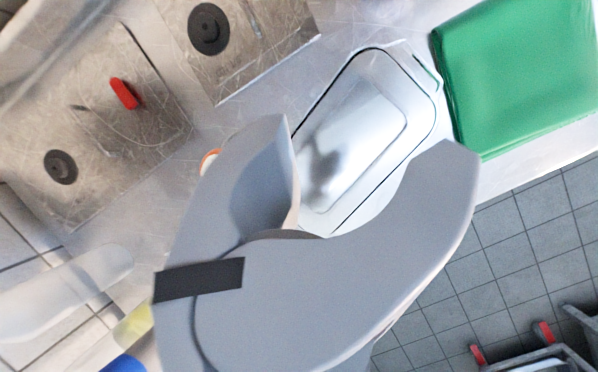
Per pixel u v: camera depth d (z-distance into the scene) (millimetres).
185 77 392
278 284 79
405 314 1528
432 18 340
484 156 383
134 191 465
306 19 346
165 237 491
